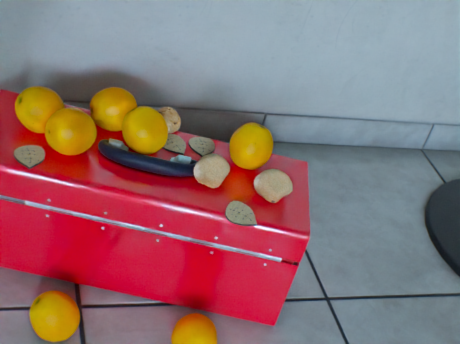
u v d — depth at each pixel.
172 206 0.972
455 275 1.295
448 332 1.175
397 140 1.579
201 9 1.268
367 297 1.197
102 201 0.972
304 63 1.396
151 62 1.311
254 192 1.032
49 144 0.978
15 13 1.188
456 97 1.551
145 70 1.318
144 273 1.045
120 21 1.244
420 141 1.599
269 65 1.379
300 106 1.461
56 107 0.996
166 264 1.032
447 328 1.182
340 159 1.506
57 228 1.005
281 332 1.089
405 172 1.526
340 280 1.211
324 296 1.173
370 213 1.381
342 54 1.405
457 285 1.274
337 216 1.349
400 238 1.342
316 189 1.401
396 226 1.368
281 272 1.027
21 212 0.993
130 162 0.995
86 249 1.025
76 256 1.034
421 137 1.592
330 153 1.515
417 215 1.413
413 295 1.229
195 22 1.281
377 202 1.416
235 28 1.309
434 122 1.582
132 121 1.004
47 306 0.942
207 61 1.339
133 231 1.000
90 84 1.308
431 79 1.502
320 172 1.451
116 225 0.995
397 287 1.232
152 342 1.017
